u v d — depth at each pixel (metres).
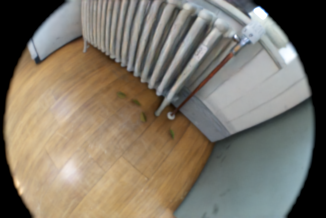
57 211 0.251
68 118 0.446
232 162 0.419
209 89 0.452
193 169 0.577
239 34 0.194
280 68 0.149
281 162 0.173
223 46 0.270
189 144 0.621
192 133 0.652
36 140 0.327
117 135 0.512
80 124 0.463
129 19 0.256
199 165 0.597
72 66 0.535
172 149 0.581
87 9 0.242
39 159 0.308
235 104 0.407
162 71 0.432
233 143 0.509
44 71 0.434
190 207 0.409
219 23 0.144
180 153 0.585
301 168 0.078
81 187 0.369
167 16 0.199
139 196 0.447
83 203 0.341
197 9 0.155
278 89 0.208
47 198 0.252
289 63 0.109
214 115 0.530
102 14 0.262
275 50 0.122
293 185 0.081
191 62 0.283
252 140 0.383
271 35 0.105
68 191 0.332
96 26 0.358
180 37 0.271
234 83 0.347
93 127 0.483
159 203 0.460
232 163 0.414
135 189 0.454
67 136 0.419
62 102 0.453
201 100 0.531
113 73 0.618
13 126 0.227
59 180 0.331
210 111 0.530
